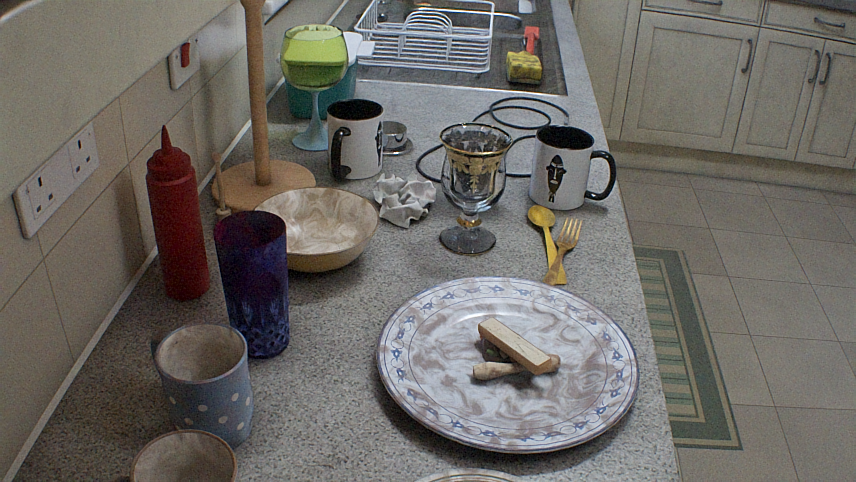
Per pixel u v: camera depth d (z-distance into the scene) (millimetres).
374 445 676
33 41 131
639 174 3178
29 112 134
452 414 692
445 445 679
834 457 1828
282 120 1274
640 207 2933
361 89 1407
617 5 2793
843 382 2085
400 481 642
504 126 1287
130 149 823
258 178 1038
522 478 649
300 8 1506
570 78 1513
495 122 1299
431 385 732
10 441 608
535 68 1450
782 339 2258
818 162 3036
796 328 2307
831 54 2764
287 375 748
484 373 737
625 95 2988
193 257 815
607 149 1230
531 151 1208
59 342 697
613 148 3184
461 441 657
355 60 1253
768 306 2406
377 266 917
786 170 3137
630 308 865
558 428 680
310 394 727
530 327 820
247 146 1184
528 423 689
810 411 1981
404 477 646
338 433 686
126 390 714
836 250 2732
